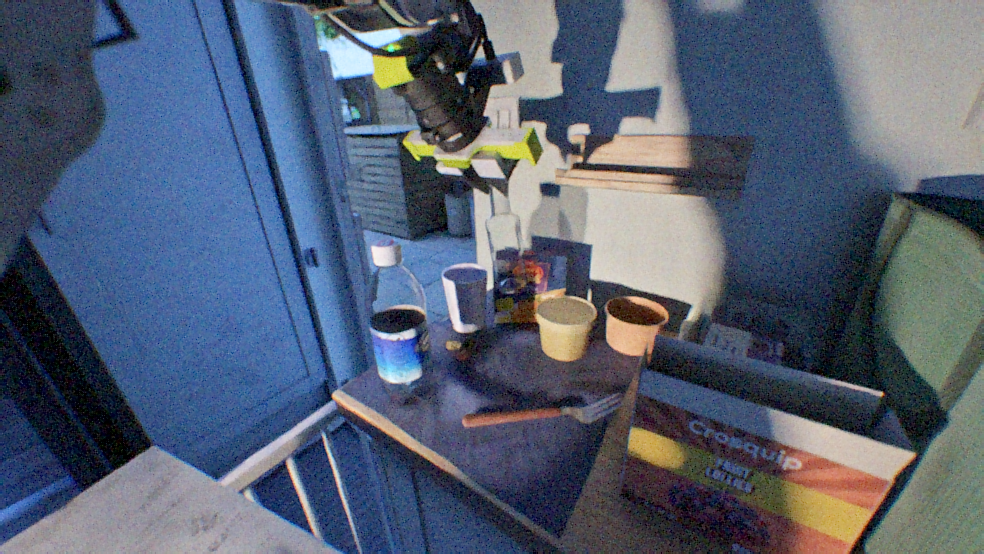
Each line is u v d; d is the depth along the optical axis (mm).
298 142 1270
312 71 1227
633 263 625
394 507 625
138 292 1035
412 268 3200
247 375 1337
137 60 937
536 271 604
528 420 437
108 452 1308
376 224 4141
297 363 1494
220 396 1275
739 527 290
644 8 489
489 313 680
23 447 1501
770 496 266
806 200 462
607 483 362
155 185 1017
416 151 452
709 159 494
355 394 488
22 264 1122
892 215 347
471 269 639
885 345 320
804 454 242
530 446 404
